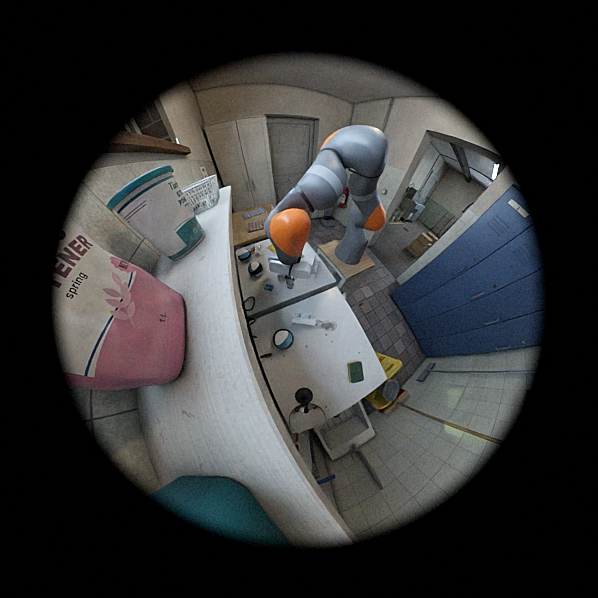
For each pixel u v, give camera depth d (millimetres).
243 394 71
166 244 107
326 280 657
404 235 2512
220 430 55
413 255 2073
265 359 475
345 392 409
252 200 1345
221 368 79
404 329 1337
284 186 1728
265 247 784
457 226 547
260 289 629
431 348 974
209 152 573
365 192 319
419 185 1999
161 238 95
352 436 626
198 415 57
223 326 95
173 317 77
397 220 2823
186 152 190
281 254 365
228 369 79
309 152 1227
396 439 438
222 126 398
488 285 311
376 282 1684
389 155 731
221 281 117
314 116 629
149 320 51
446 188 1704
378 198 361
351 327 539
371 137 120
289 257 373
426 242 1656
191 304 104
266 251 764
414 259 2038
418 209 2428
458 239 457
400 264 1913
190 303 104
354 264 805
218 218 194
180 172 204
